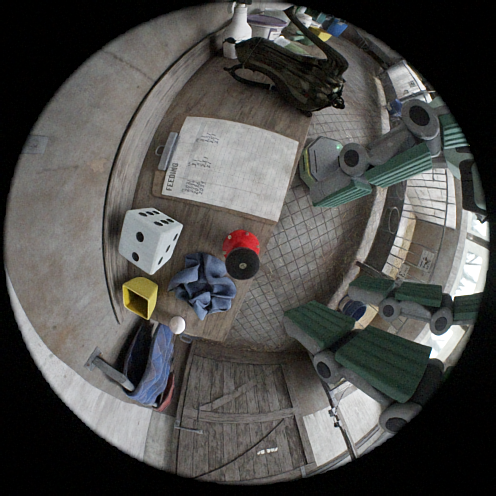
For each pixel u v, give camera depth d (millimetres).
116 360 228
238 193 288
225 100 220
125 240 202
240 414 664
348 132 945
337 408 501
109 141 127
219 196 287
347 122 904
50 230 58
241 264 203
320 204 66
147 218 215
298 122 247
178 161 256
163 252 245
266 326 1542
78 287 134
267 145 261
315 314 52
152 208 273
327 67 72
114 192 195
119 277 280
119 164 175
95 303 189
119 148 164
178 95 198
